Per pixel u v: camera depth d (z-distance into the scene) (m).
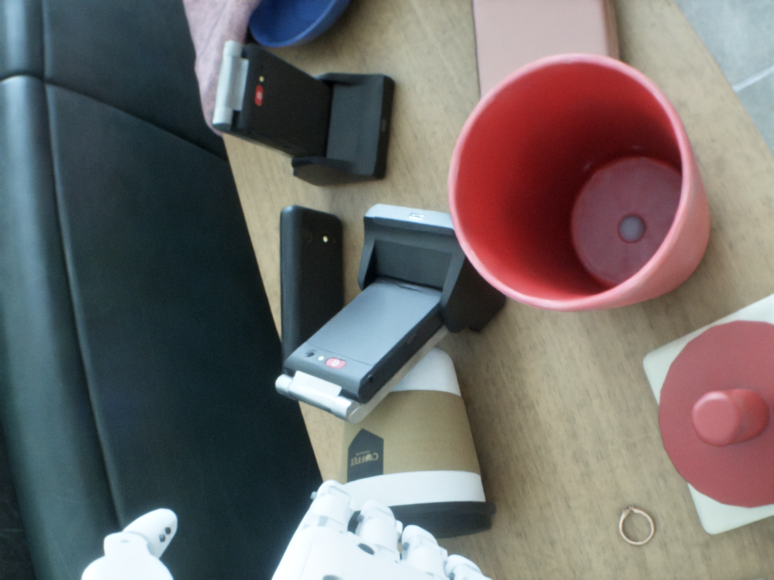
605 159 0.318
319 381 0.328
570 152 0.309
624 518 0.342
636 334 0.330
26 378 0.380
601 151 0.312
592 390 0.348
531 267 0.298
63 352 0.394
